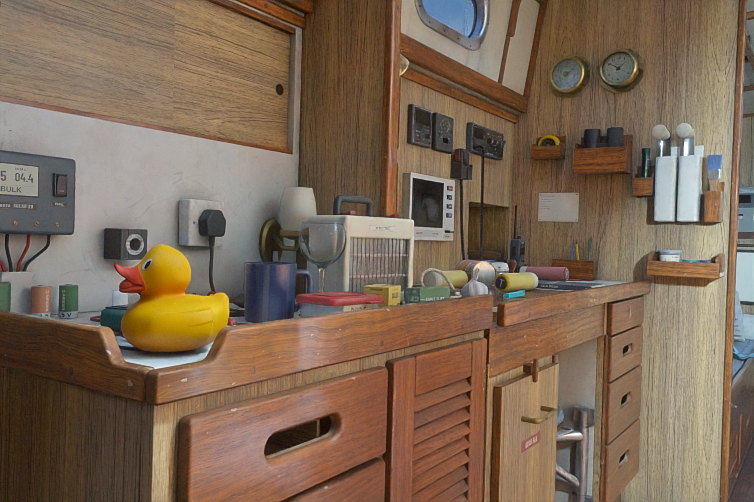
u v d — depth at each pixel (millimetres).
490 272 1837
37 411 733
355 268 1176
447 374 1077
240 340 688
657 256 2229
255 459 714
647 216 2269
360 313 868
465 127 2191
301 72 1478
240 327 692
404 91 1869
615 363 1958
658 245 2249
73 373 674
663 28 2242
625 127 2309
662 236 2242
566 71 2372
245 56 1353
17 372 756
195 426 644
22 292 962
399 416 957
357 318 860
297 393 770
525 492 1381
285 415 752
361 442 879
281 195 1432
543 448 1463
